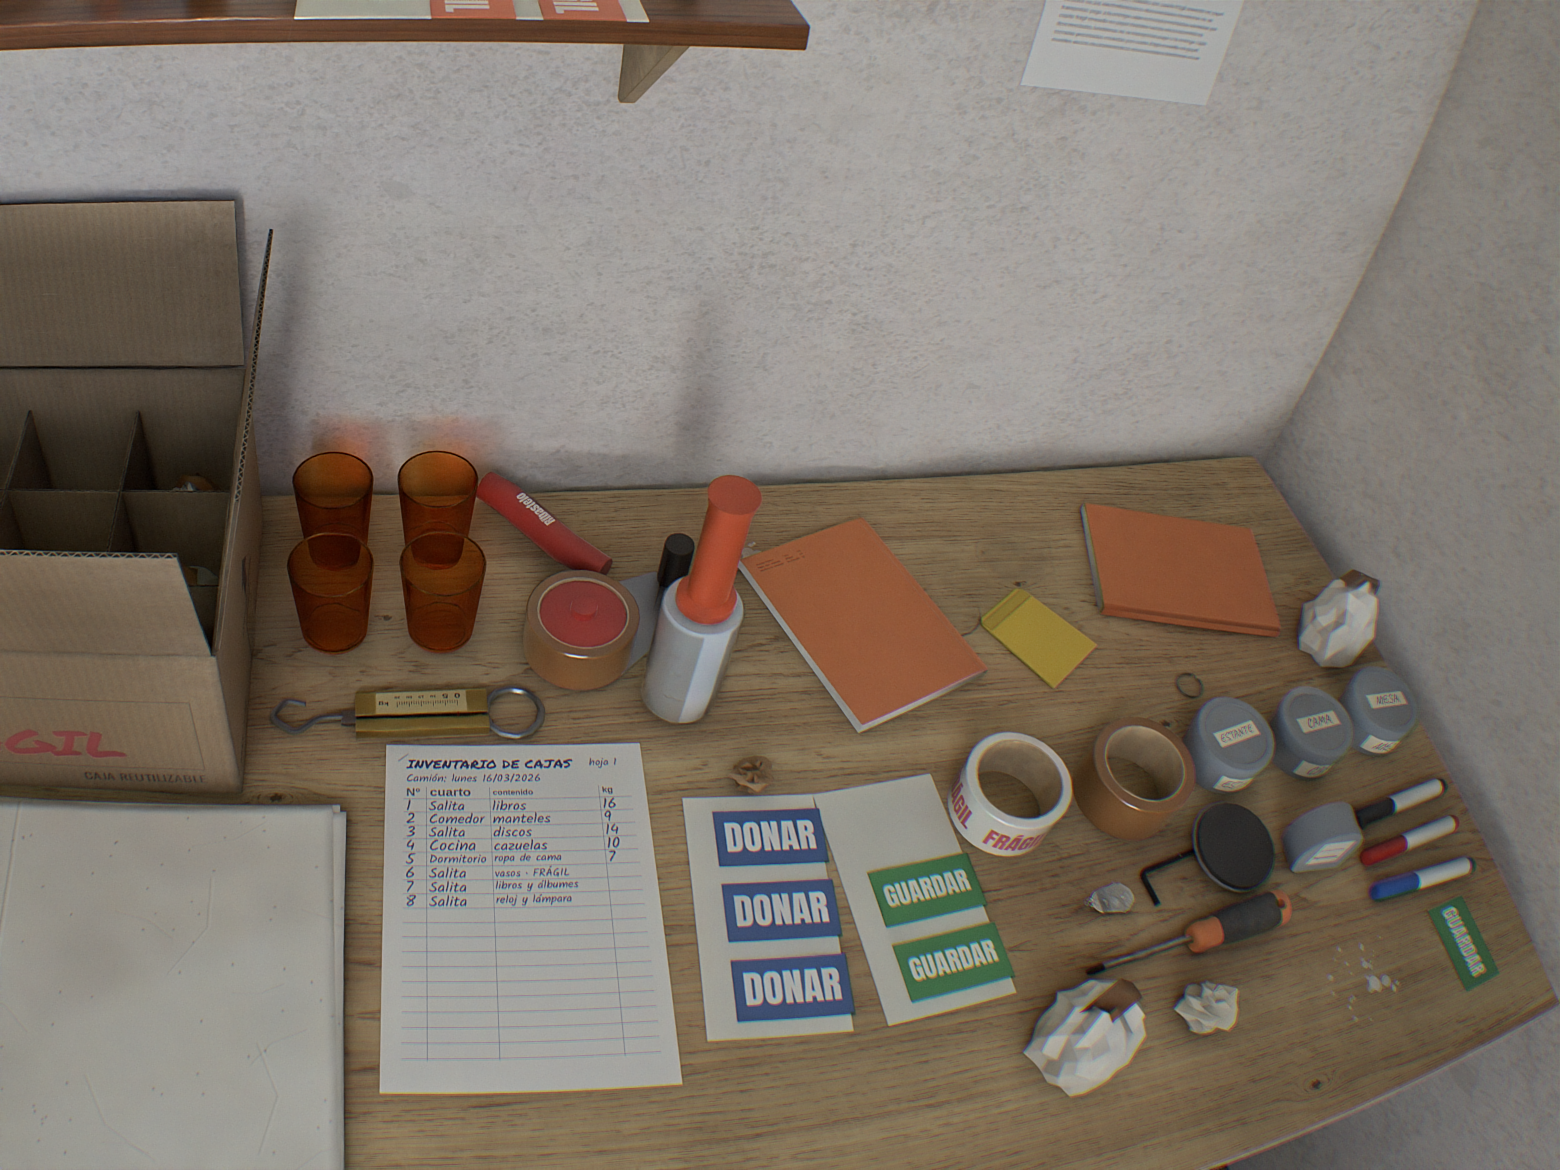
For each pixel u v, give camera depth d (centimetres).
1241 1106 65.1
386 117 95.4
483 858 86.9
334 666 101.6
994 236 105.0
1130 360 115.6
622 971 79.2
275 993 75.5
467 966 79.6
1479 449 91.7
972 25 91.8
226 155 96.8
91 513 99.4
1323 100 96.5
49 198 98.3
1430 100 96.5
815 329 110.7
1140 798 83.8
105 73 91.6
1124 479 120.8
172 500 98.7
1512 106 86.3
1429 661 96.1
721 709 98.4
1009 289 108.9
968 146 98.9
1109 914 80.3
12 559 66.8
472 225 102.0
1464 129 93.3
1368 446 108.8
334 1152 66.3
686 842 88.1
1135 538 112.0
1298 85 95.5
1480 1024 65.1
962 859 85.4
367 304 106.6
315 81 93.1
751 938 80.9
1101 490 119.4
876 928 81.1
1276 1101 64.8
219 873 83.1
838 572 109.3
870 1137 67.8
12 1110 66.7
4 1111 66.6
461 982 78.5
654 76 84.6
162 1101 68.4
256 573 107.1
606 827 89.2
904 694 97.7
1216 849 82.4
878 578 108.6
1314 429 118.3
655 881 85.2
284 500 117.4
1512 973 68.0
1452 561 94.4
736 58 93.3
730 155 98.8
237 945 78.4
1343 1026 68.5
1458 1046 64.2
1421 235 100.6
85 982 75.1
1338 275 110.0
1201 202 103.4
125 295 100.0
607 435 117.8
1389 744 87.8
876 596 106.8
